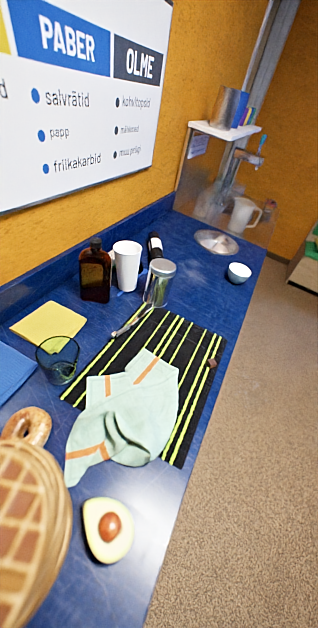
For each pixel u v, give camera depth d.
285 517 1.284
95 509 0.411
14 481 0.272
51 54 0.497
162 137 1.036
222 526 1.199
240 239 1.366
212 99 1.342
